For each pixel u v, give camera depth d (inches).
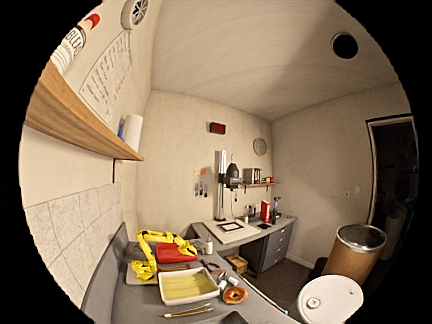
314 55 20.81
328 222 40.58
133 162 39.08
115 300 5.00
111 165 19.04
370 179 23.51
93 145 7.89
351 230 21.29
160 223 47.82
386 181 47.86
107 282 6.45
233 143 67.61
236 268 48.08
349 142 34.30
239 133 69.95
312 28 10.98
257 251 51.74
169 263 19.46
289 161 68.63
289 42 19.98
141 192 45.22
